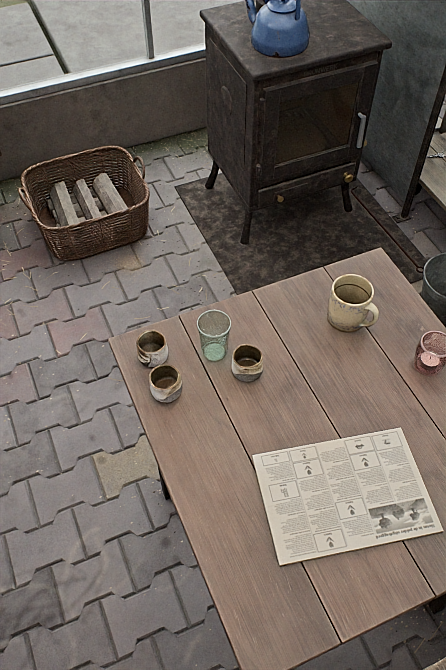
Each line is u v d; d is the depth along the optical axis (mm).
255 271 2428
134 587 1753
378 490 1123
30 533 1838
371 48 2007
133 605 1719
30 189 2529
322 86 2038
